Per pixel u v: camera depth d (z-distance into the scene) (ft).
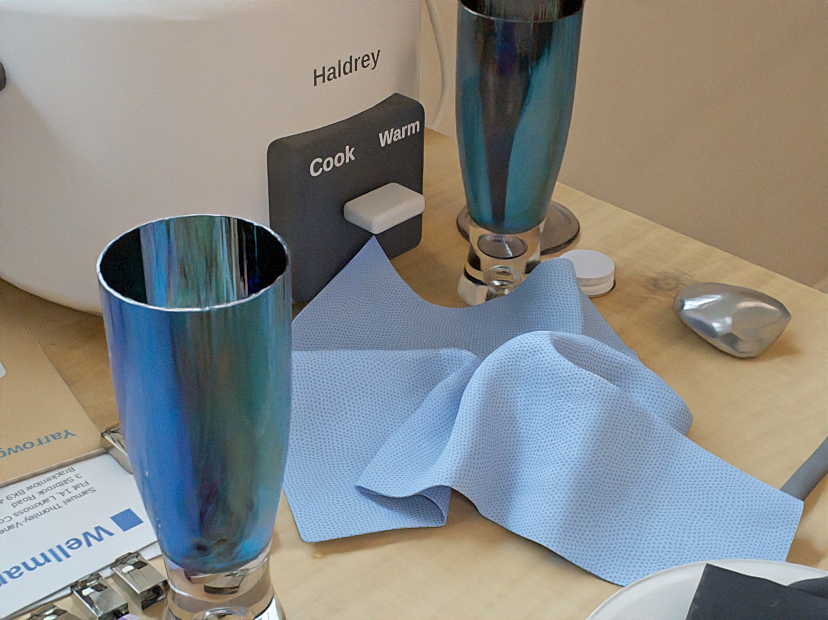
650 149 4.587
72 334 2.057
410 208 1.920
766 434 1.881
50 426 1.837
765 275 2.249
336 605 1.585
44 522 1.685
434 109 3.657
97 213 1.873
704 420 1.905
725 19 4.619
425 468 1.736
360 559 1.651
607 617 1.491
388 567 1.640
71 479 1.756
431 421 1.801
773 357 2.043
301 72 1.828
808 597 1.443
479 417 1.709
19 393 1.899
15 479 1.746
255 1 1.752
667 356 2.040
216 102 1.795
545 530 1.634
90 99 1.781
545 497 1.655
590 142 4.294
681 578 1.546
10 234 1.959
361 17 1.862
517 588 1.615
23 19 1.746
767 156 5.269
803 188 5.635
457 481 1.647
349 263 1.967
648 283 2.220
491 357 1.763
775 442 1.866
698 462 1.700
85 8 1.722
